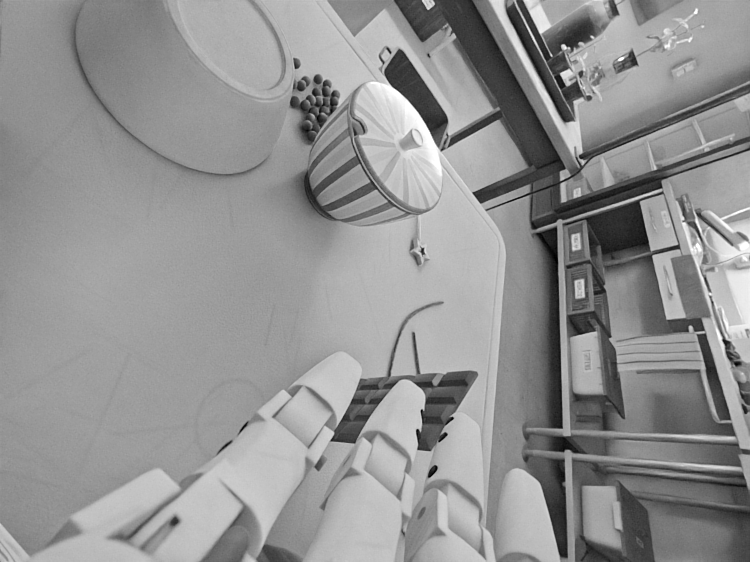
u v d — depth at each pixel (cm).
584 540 165.7
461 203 55.8
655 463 161.8
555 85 90.0
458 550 6.7
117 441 19.7
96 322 20.3
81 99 22.7
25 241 19.1
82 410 19.0
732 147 219.6
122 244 22.2
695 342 172.3
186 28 21.7
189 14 22.2
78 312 19.9
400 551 30.9
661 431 213.7
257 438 6.1
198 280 24.9
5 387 17.3
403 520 6.8
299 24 39.5
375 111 27.8
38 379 18.1
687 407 212.4
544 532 8.7
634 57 97.5
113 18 21.7
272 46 27.0
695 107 80.2
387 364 35.6
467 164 247.9
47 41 22.2
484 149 277.1
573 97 94.1
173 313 23.2
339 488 6.8
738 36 236.4
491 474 174.8
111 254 21.7
